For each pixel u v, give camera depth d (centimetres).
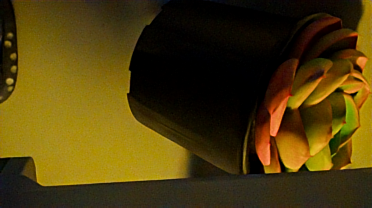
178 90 41.4
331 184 12.3
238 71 39.4
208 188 12.5
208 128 40.6
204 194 12.2
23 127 59.1
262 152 37.6
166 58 41.9
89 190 12.6
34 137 58.9
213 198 12.0
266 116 37.2
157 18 43.5
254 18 41.6
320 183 12.4
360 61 42.3
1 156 61.1
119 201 12.1
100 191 12.6
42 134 58.5
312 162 39.6
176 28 42.5
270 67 37.9
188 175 53.9
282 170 40.9
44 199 12.4
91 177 57.7
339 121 39.3
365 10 44.9
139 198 12.2
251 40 40.0
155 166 54.9
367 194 11.9
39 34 55.7
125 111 54.5
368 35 45.3
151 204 11.9
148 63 42.6
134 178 56.0
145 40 43.0
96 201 12.2
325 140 37.8
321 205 11.5
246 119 38.1
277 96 36.7
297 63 38.0
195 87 40.7
